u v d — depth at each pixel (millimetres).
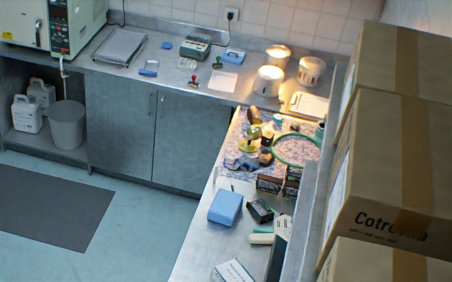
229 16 3311
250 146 2705
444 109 1017
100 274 3269
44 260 3331
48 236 3465
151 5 3498
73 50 3227
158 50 3401
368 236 881
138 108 3323
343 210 868
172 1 3431
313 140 2771
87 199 3715
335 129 1294
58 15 3056
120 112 3392
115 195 3759
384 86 1124
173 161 3513
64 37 3144
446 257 854
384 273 765
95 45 3422
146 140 3472
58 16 3061
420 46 1263
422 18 1845
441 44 1274
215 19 3412
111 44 3361
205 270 2165
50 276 3245
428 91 1118
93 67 3231
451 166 895
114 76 3192
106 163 3732
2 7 3148
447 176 876
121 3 3560
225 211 2319
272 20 3288
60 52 3225
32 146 3904
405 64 1196
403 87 1123
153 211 3661
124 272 3286
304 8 3172
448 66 1198
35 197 3713
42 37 3197
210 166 3434
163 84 3122
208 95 3059
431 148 928
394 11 2542
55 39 3174
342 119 1199
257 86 3055
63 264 3314
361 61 1194
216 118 3176
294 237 1530
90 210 3642
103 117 3467
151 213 3647
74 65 3241
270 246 2266
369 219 859
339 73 1482
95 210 3643
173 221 3601
